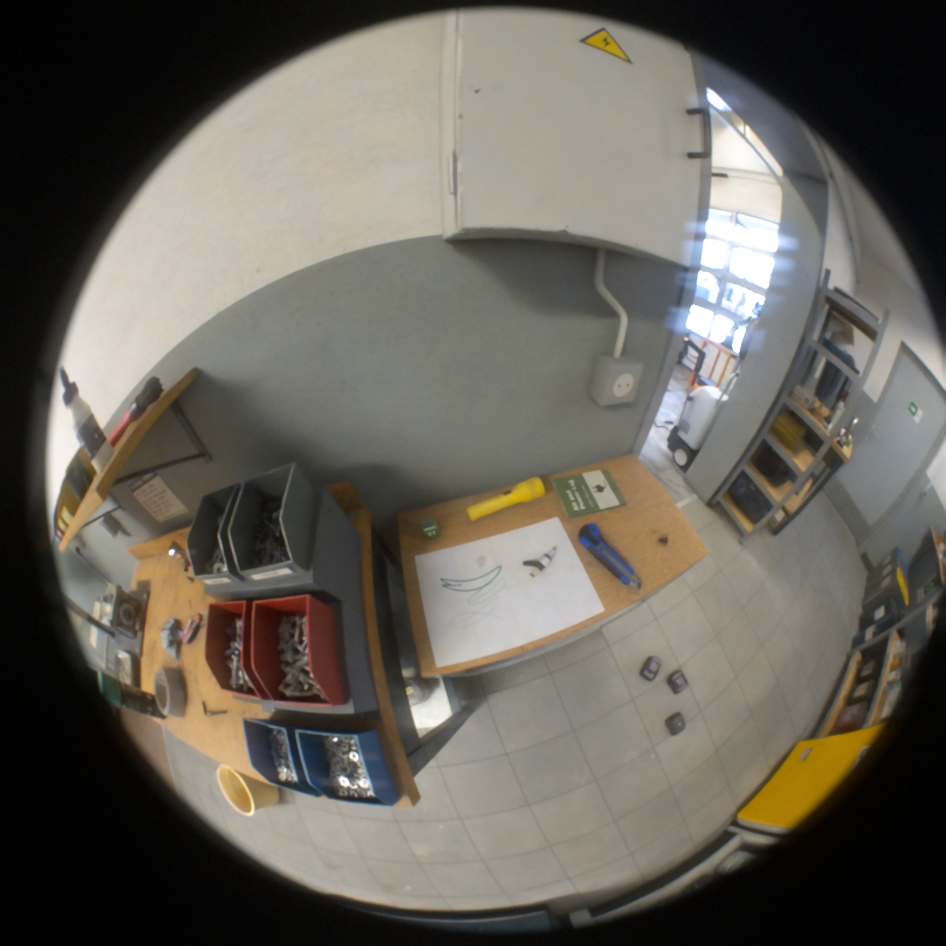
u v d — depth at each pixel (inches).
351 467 16.91
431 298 11.30
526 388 17.24
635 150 4.07
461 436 18.40
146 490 7.94
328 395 12.80
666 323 16.17
